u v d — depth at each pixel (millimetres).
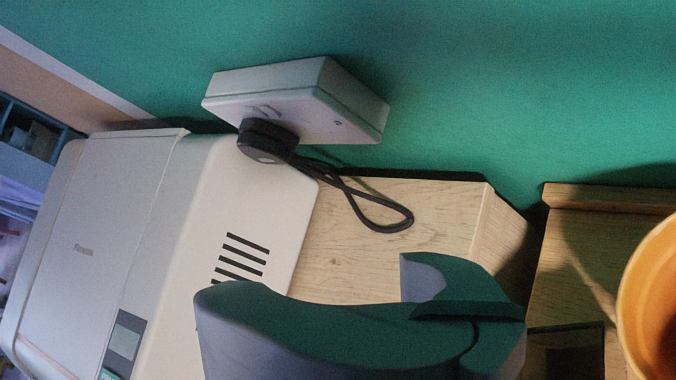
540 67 378
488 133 504
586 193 535
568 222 559
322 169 701
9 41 629
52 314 681
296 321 181
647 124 399
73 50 601
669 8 278
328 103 454
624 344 364
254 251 625
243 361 183
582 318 514
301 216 671
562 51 352
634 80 353
